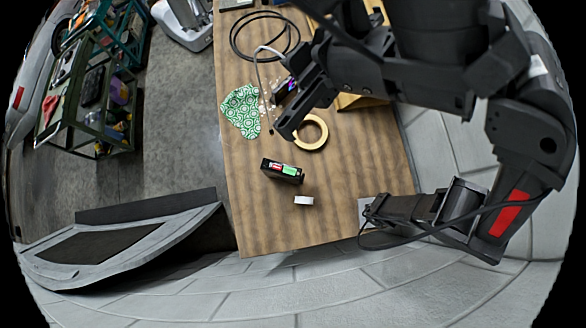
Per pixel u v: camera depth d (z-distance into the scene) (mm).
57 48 1396
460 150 442
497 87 65
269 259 985
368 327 293
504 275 250
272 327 358
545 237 188
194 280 769
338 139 683
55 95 801
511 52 51
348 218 638
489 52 59
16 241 1313
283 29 758
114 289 623
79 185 1535
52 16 975
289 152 676
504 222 147
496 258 184
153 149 1592
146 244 803
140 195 1524
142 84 1710
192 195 1518
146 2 1663
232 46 744
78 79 877
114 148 1464
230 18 784
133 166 1567
